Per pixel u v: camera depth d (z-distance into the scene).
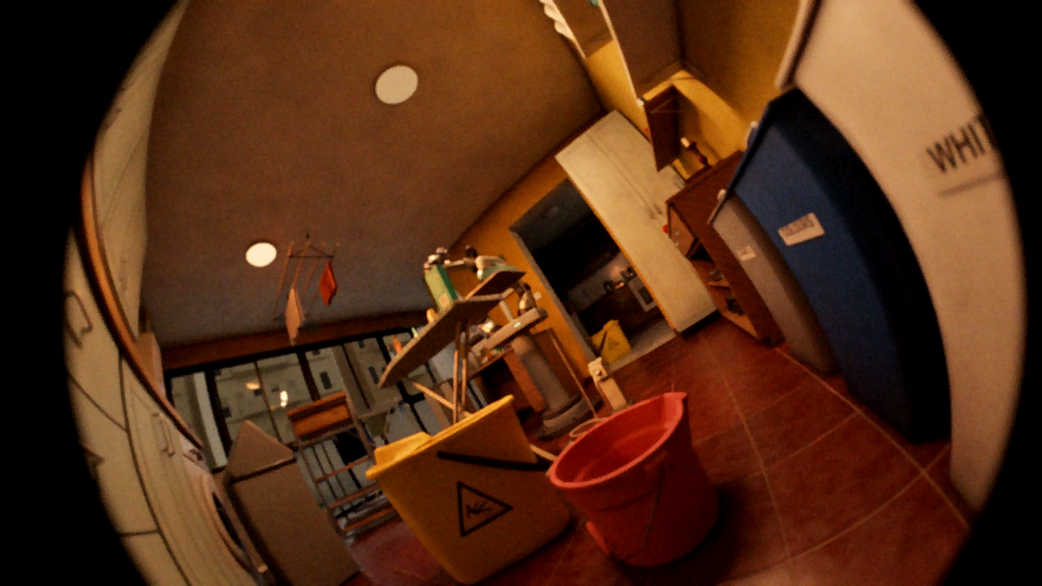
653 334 3.685
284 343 2.668
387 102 1.384
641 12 0.489
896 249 0.159
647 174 2.114
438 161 2.216
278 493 0.683
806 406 0.491
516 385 3.453
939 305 0.087
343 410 1.654
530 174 3.083
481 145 2.323
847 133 0.128
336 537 0.787
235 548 0.353
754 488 0.405
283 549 0.532
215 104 0.519
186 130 0.448
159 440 0.193
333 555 0.708
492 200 3.257
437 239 3.344
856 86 0.080
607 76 1.634
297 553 0.573
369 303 3.661
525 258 3.220
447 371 4.682
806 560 0.179
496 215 3.335
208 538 0.219
